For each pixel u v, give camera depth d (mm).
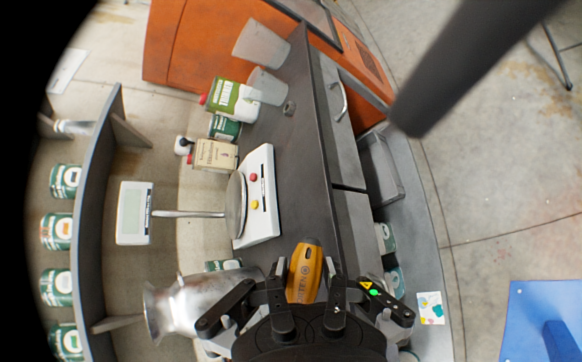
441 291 816
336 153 412
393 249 954
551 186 624
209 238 623
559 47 467
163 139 533
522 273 706
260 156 419
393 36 1186
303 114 364
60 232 156
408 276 935
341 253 290
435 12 930
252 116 534
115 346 250
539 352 565
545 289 610
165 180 527
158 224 483
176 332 274
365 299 144
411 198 939
